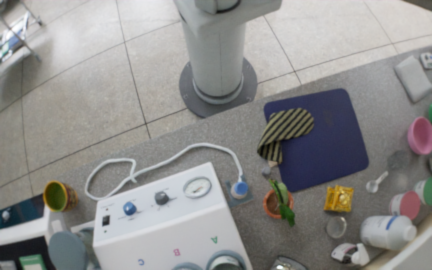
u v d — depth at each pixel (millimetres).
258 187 733
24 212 758
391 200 704
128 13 1929
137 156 761
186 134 772
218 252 523
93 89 1778
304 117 769
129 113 1726
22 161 1667
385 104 780
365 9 1913
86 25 1926
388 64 816
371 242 612
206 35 920
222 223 555
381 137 755
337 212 708
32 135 1713
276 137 742
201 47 1096
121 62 1819
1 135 1725
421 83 777
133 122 1711
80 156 1666
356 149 746
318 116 772
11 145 1700
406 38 1848
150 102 1739
